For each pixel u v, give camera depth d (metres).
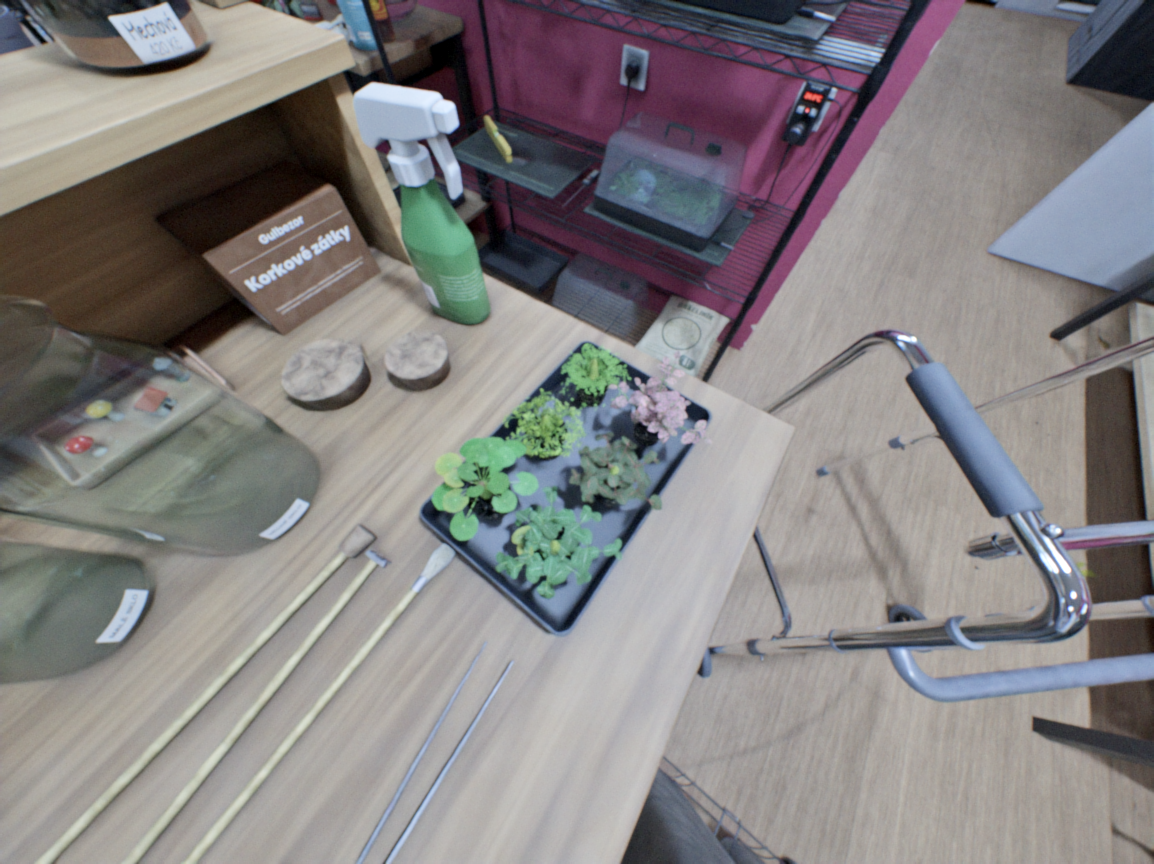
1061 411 1.496
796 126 0.920
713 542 0.341
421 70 1.296
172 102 0.259
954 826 0.918
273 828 0.248
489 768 0.264
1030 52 3.206
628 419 0.397
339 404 0.391
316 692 0.283
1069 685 0.445
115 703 0.278
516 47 1.190
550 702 0.283
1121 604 0.621
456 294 0.414
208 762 0.256
